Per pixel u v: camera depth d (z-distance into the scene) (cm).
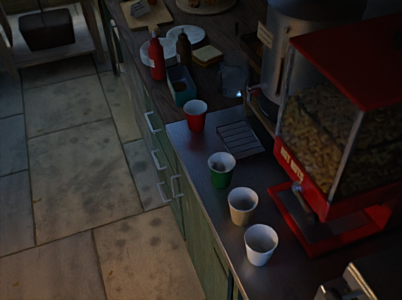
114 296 188.3
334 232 102.4
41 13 301.0
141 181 237.9
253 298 94.1
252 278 97.6
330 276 97.3
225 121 138.9
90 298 188.3
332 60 71.9
